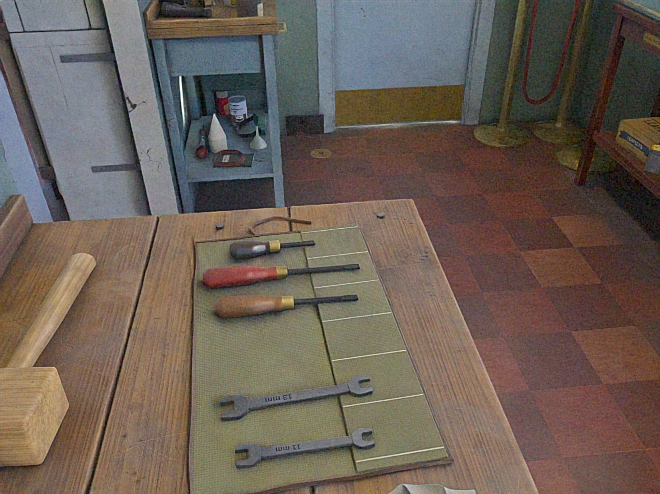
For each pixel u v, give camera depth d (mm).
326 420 562
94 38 1887
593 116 2521
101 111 2029
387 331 657
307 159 2964
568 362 1804
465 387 599
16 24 1839
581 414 1642
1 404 514
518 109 3277
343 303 698
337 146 3085
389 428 549
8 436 501
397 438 540
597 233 2384
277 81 3041
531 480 512
